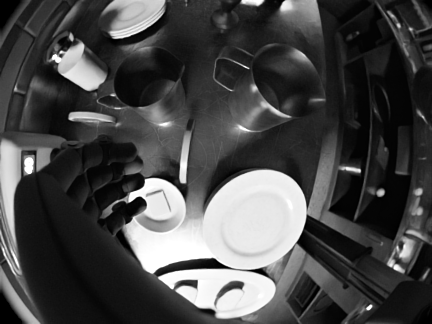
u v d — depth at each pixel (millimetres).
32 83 106
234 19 225
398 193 796
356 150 1253
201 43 235
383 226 783
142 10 186
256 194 235
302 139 275
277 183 234
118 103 191
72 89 197
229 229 232
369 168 896
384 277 200
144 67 173
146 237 239
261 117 182
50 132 192
